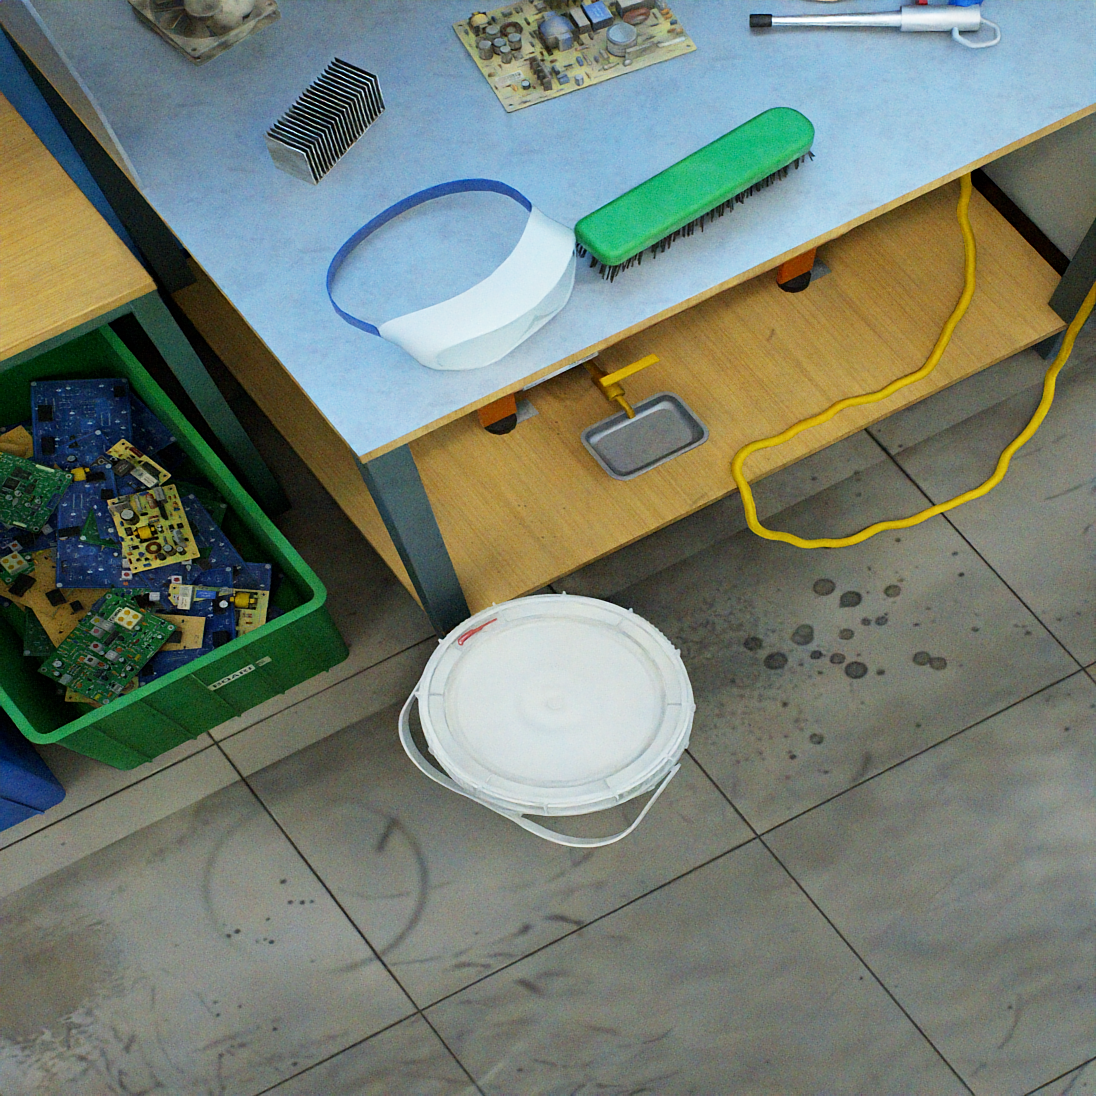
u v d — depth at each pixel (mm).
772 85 1617
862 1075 2204
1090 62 1616
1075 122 2152
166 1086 2220
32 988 2254
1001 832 2277
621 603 2370
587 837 2289
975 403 2431
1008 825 2280
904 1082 2201
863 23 1618
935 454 2413
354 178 1603
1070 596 2357
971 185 2244
